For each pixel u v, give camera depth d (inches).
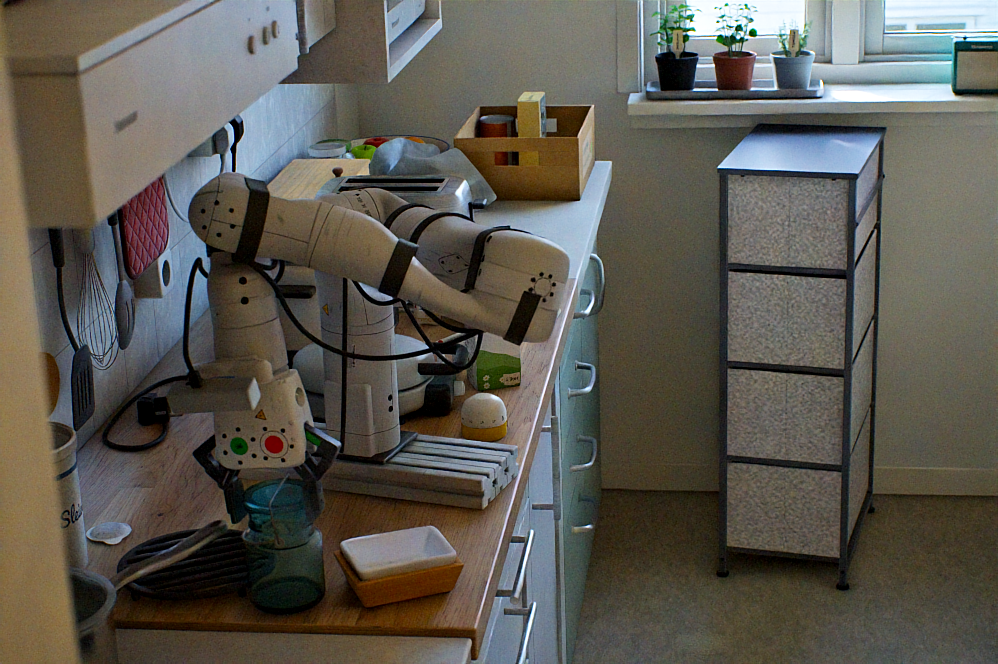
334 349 78.61
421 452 91.88
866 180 154.80
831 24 167.47
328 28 99.64
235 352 74.90
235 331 74.76
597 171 155.24
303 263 74.50
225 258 75.81
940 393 172.94
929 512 172.08
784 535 158.53
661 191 170.09
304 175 135.94
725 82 163.22
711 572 161.54
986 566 160.79
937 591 156.53
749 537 159.60
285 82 103.04
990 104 158.86
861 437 163.90
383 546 81.53
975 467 174.83
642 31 167.14
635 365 175.78
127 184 50.56
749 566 162.42
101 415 101.40
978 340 170.87
